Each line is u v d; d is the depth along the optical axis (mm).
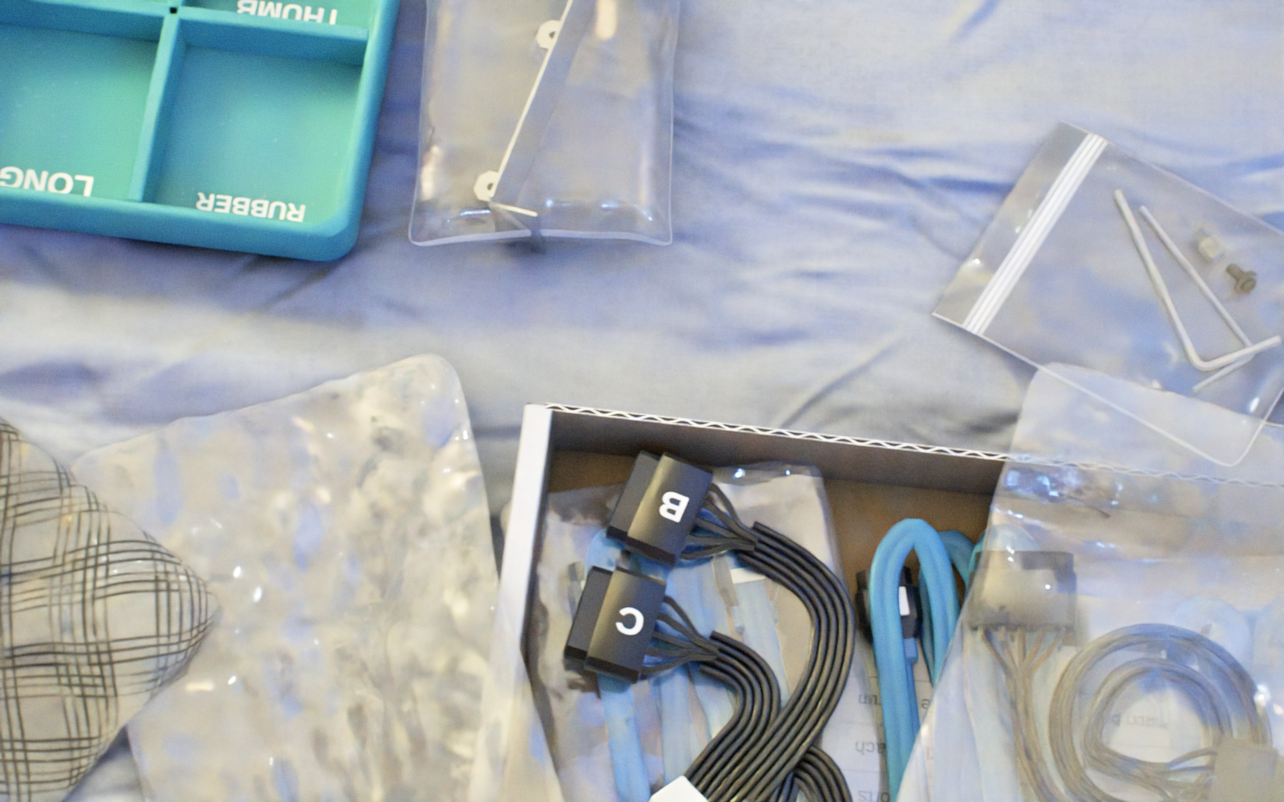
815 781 719
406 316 781
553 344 778
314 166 794
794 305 782
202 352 778
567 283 785
